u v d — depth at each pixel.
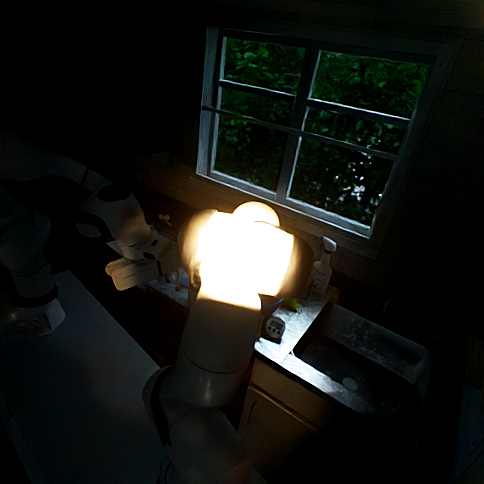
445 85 1.144
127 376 1.037
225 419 0.572
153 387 0.596
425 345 1.376
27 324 1.102
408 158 1.266
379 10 1.171
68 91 2.255
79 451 0.837
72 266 1.836
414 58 1.156
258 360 1.281
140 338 1.871
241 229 0.494
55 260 1.935
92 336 1.153
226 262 0.484
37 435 0.856
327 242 1.482
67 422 0.894
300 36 1.327
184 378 0.487
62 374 1.013
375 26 1.196
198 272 0.493
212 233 0.490
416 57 1.225
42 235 1.020
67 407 0.928
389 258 1.464
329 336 1.616
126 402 0.964
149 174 2.139
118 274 0.875
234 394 0.506
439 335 1.358
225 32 1.600
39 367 1.023
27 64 1.999
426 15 1.105
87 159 2.130
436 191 1.272
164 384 0.559
